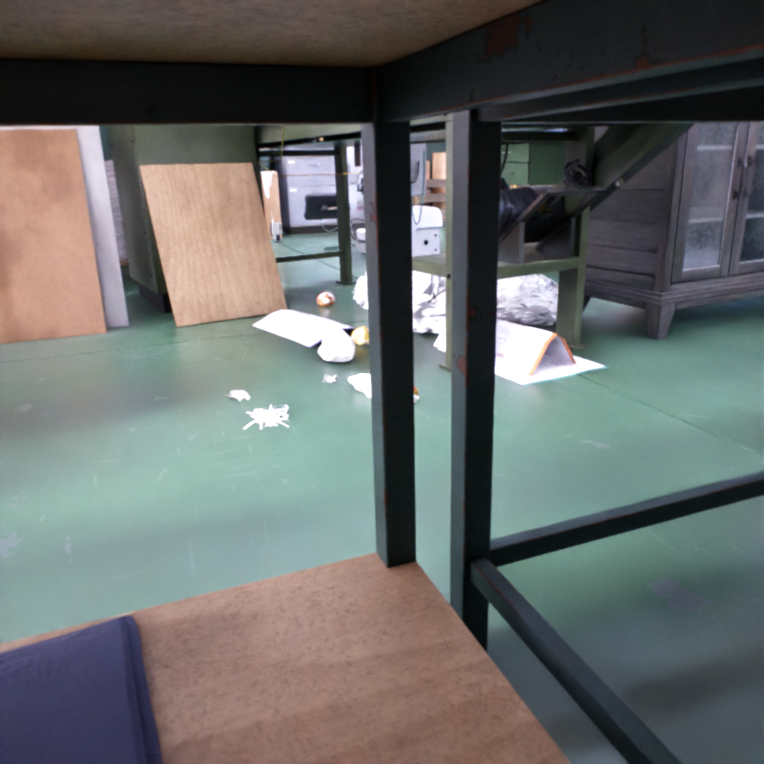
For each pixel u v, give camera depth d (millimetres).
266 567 1103
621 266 2554
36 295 2663
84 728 565
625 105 735
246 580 1070
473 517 816
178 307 2827
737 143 2337
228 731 567
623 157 2057
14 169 2630
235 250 2990
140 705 590
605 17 335
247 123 597
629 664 869
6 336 2628
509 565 1090
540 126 1945
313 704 593
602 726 608
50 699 599
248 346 2485
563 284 2307
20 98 528
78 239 2714
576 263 2224
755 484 1014
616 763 727
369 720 574
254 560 1124
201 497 1346
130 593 1045
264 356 2346
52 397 1978
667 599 995
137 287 3833
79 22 404
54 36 443
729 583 1028
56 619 989
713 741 751
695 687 828
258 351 2413
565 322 2333
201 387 2030
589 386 1939
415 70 548
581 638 919
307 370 2170
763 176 2646
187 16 397
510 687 606
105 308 2829
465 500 804
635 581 1039
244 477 1428
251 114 595
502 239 2134
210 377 2126
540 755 535
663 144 1960
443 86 506
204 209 2953
